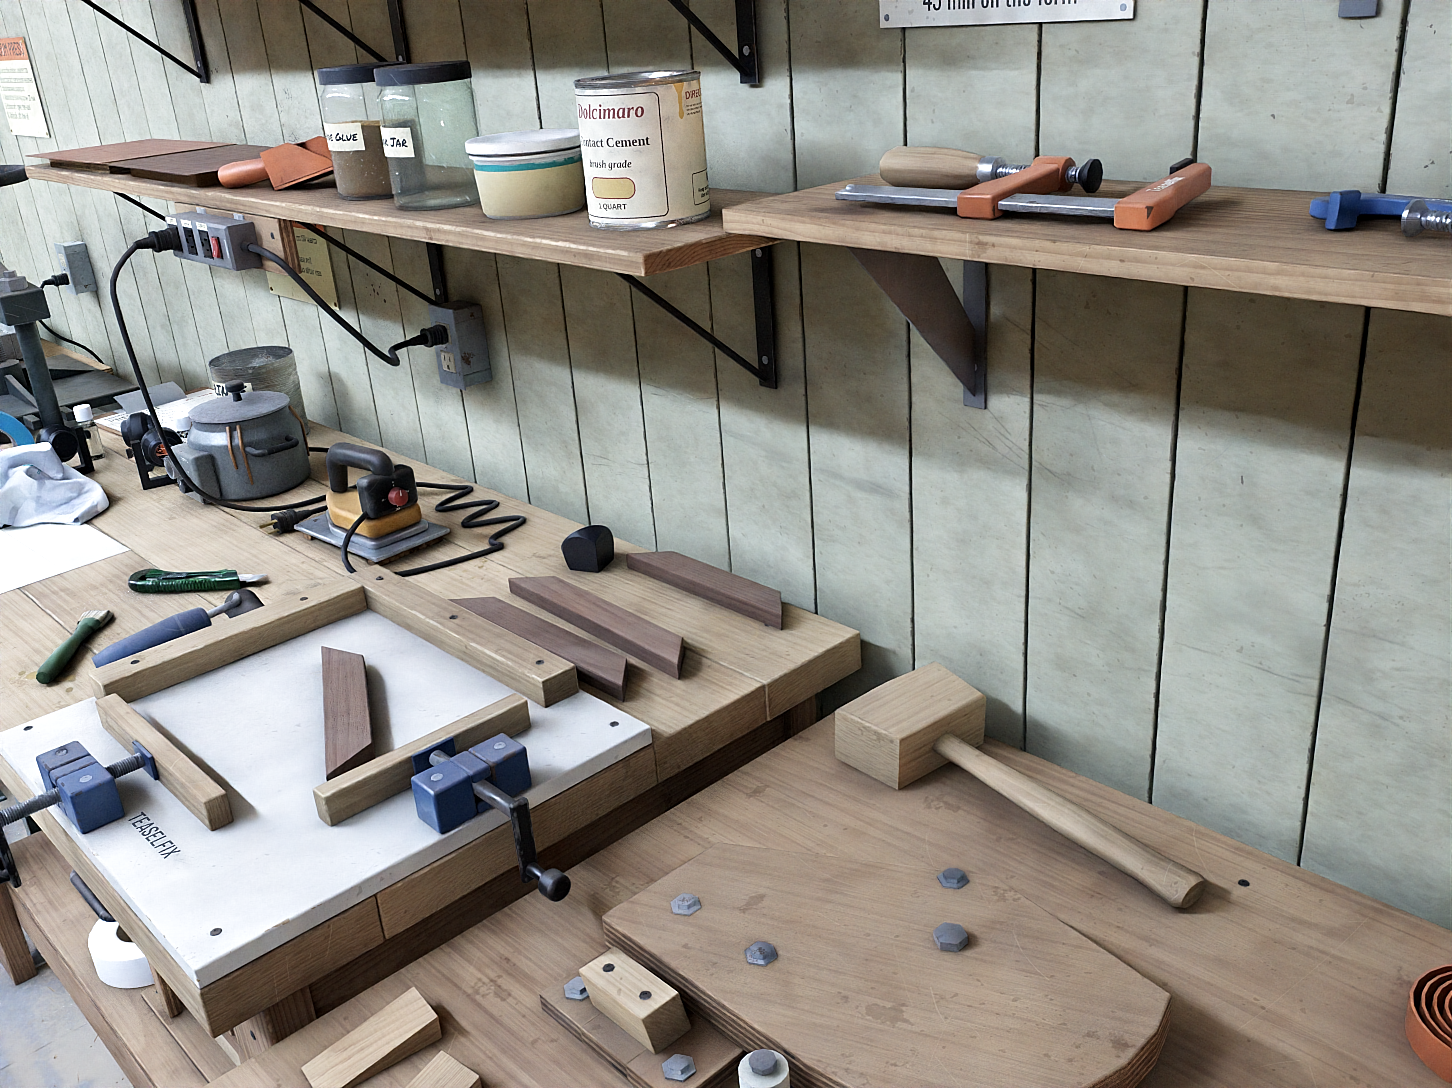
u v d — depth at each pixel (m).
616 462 1.611
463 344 1.716
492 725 1.135
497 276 1.673
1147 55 0.948
